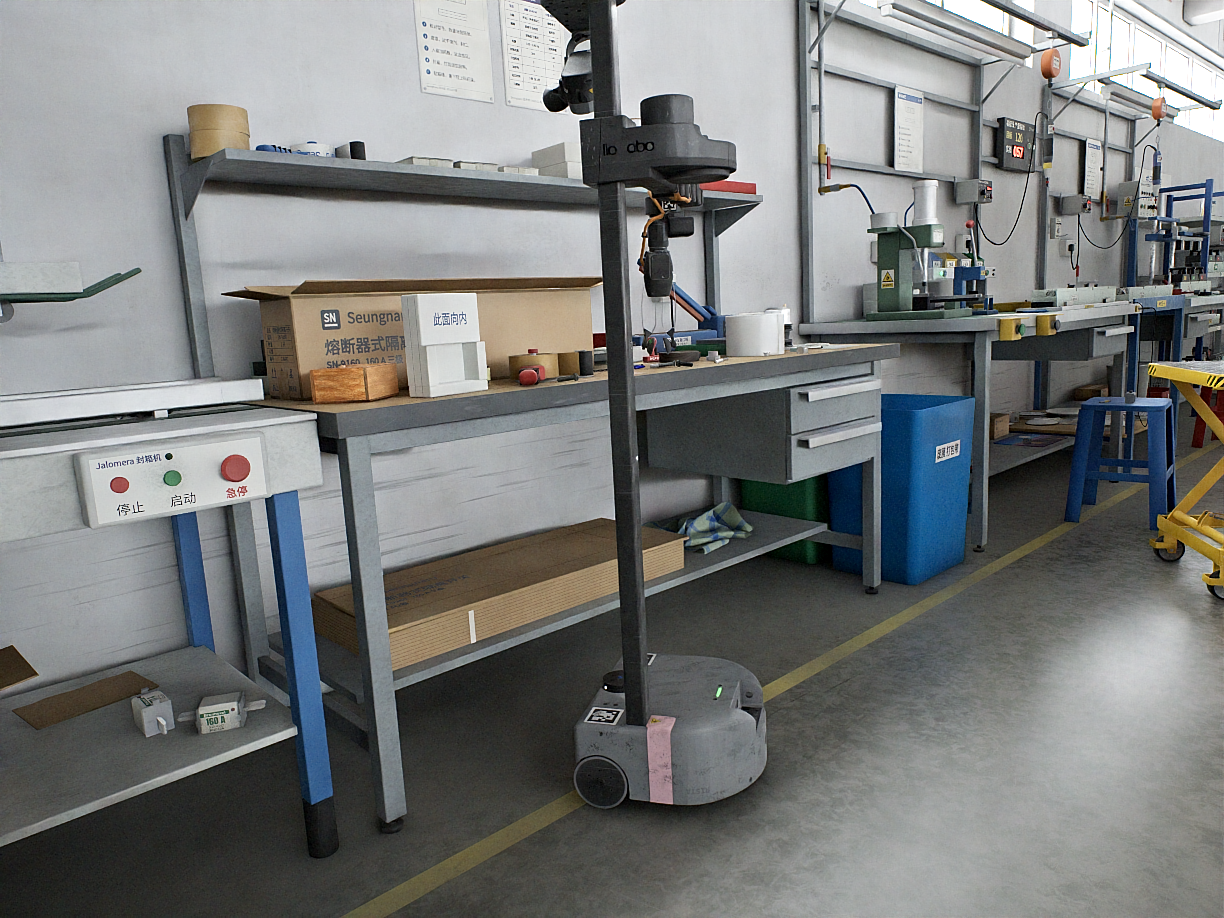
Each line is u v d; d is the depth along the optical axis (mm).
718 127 2874
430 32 2113
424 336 1486
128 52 1677
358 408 1363
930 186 2976
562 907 1280
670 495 2871
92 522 1107
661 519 2850
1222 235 6275
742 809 1505
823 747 1700
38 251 1605
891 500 2613
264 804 1603
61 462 1116
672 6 2678
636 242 2660
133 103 1690
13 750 1370
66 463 1120
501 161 2293
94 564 1714
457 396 1486
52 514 1114
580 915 1261
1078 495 3223
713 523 2621
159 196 1736
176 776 1278
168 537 1804
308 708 1391
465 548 2323
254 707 1425
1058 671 1983
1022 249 4640
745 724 1508
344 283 1533
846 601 2520
